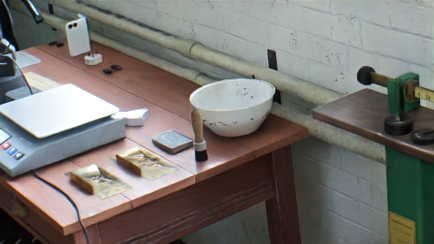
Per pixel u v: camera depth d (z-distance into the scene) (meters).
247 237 3.032
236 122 2.367
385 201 2.436
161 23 3.107
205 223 2.319
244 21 2.727
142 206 2.197
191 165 2.274
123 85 2.847
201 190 2.303
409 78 2.067
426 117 2.039
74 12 3.462
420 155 1.890
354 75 2.406
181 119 2.557
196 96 2.482
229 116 2.356
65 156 2.337
